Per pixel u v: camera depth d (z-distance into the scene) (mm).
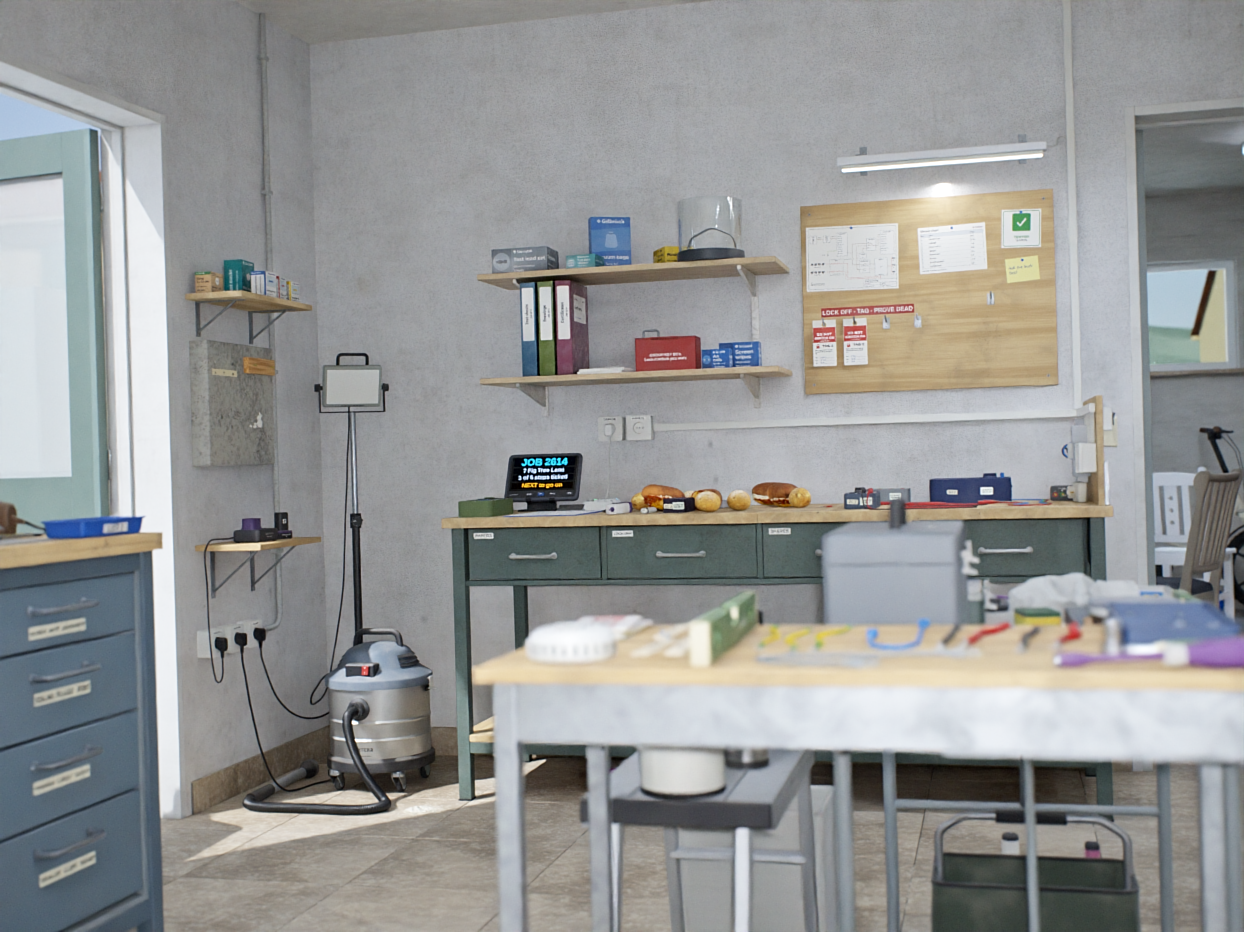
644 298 4994
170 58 4393
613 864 2271
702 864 2923
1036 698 1593
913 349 4758
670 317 4971
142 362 4353
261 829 4184
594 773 2127
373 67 5236
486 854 3847
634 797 2273
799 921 2873
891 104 4780
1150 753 1564
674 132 4962
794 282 4865
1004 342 4686
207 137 4589
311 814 4349
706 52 4932
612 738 1714
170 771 4341
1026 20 4672
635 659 1776
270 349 4820
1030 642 1828
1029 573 4048
